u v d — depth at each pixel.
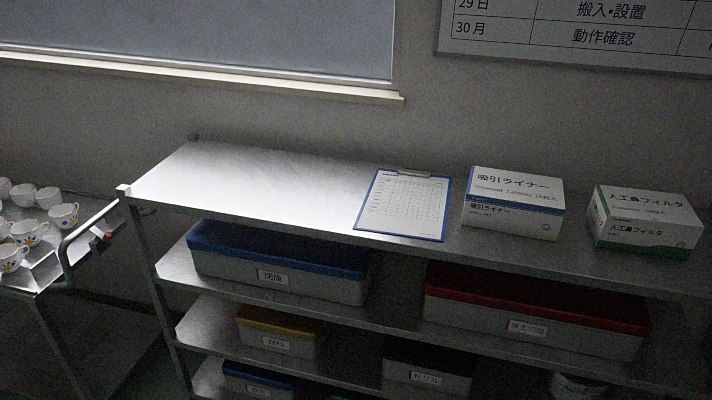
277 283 1.375
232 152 1.497
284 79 1.480
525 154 1.358
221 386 1.799
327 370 1.514
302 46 1.447
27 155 1.932
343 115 1.447
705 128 1.193
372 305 1.350
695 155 1.235
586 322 1.147
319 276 1.312
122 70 1.549
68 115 1.751
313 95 1.413
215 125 1.596
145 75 1.535
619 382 1.165
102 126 1.736
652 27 1.095
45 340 2.025
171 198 1.268
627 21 1.102
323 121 1.477
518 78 1.249
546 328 1.194
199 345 1.593
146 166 1.786
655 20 1.086
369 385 1.469
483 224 1.157
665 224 1.036
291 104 1.474
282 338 1.515
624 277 1.020
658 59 1.127
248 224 1.211
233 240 1.374
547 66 1.214
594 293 1.209
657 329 1.284
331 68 1.461
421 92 1.341
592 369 1.174
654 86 1.172
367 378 1.490
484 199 1.119
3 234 1.557
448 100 1.332
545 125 1.298
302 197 1.278
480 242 1.119
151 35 1.567
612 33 1.123
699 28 1.072
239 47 1.506
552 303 1.173
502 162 1.391
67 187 1.974
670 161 1.261
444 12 1.198
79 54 1.642
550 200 1.103
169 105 1.602
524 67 1.230
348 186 1.329
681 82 1.152
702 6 1.048
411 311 1.332
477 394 1.446
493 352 1.226
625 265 1.054
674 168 1.268
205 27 1.499
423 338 1.268
